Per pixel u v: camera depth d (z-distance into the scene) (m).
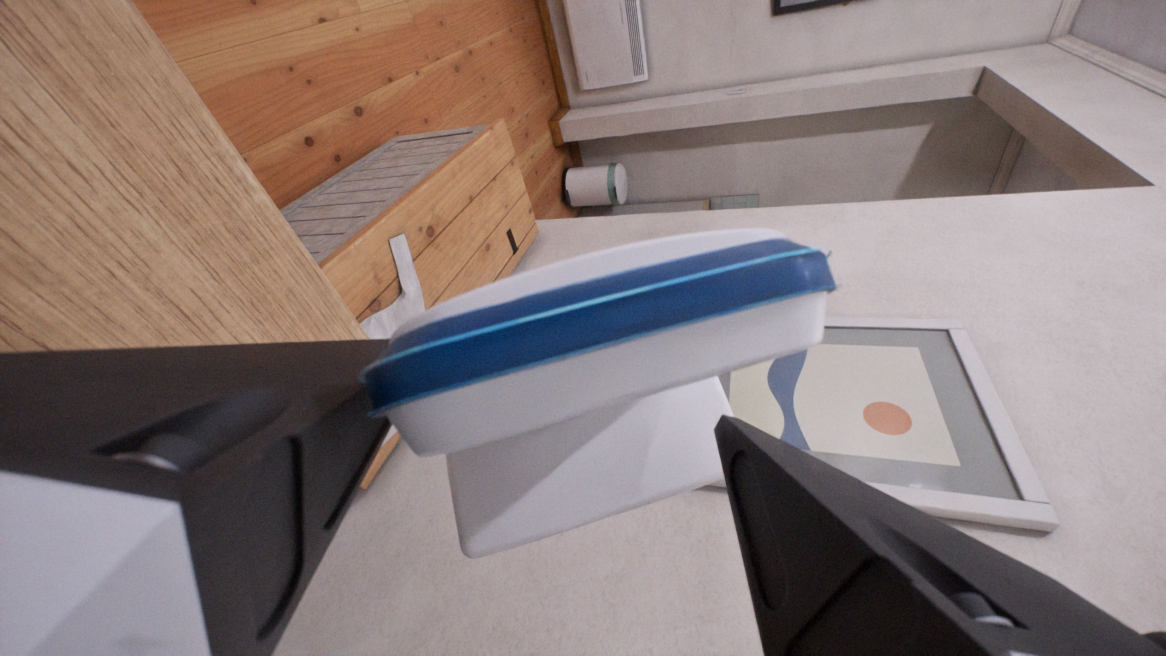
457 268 1.112
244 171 0.267
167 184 0.232
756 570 0.079
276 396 0.053
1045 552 0.594
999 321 0.896
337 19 1.282
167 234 0.232
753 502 0.085
